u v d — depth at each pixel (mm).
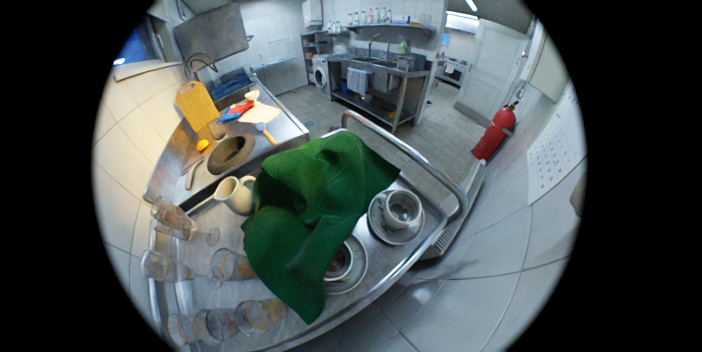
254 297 209
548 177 118
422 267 513
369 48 1808
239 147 602
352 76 1716
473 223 412
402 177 377
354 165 367
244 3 1408
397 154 1656
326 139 481
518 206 198
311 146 472
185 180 397
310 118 2310
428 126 2040
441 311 178
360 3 1408
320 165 385
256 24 1883
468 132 1939
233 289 213
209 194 413
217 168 434
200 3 743
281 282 237
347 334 334
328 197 342
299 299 214
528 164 228
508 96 1385
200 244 274
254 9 1617
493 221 282
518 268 94
